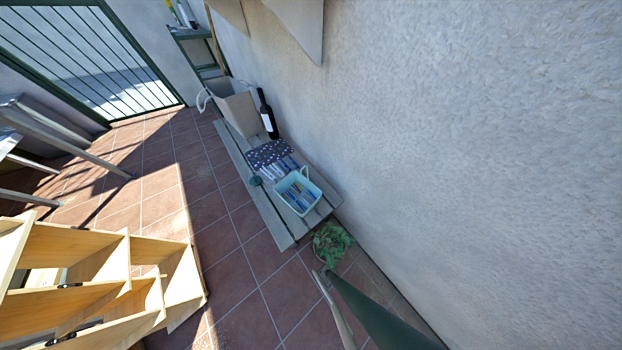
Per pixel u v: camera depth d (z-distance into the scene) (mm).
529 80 148
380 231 610
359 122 389
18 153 1163
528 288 250
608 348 199
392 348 116
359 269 845
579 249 177
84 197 1056
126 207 1022
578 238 173
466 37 167
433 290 508
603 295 179
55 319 369
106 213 986
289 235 552
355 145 454
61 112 1323
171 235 917
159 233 921
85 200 1041
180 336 638
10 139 1018
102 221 950
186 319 649
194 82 1842
